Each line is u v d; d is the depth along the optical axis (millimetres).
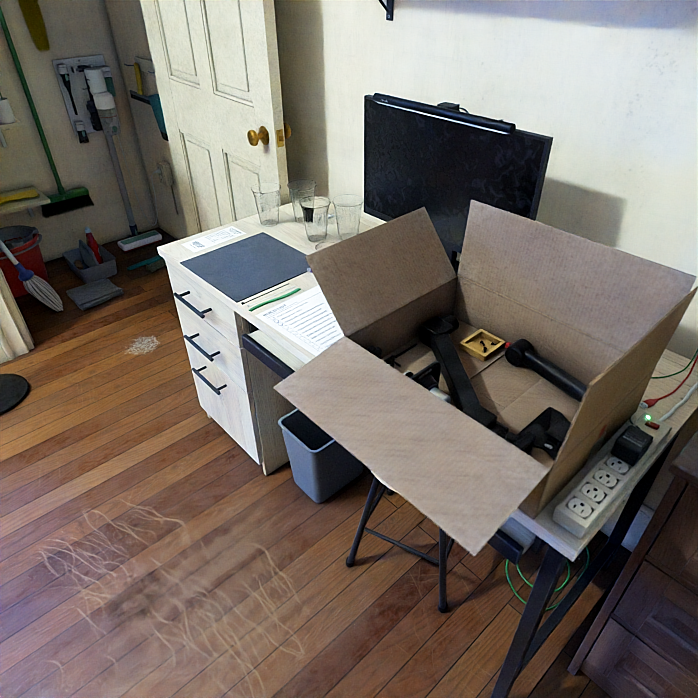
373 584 1538
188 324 1747
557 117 1257
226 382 1704
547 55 1215
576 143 1249
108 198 3211
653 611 1056
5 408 2111
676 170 1117
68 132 2910
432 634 1425
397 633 1428
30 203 2702
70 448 1962
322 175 2004
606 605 1147
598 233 1299
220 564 1590
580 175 1273
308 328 1283
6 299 2280
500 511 744
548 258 1054
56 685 1332
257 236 1685
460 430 850
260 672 1353
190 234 2721
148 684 1333
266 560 1600
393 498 1776
